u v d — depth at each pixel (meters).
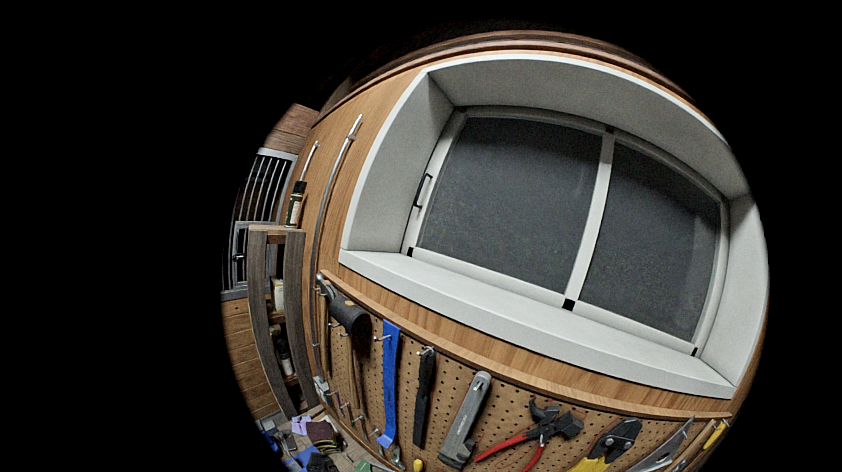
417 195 0.528
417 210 0.577
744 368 0.138
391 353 0.330
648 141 0.348
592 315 0.471
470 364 0.296
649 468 0.204
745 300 0.195
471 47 0.231
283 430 0.292
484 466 0.330
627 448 0.208
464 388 0.310
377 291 0.374
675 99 0.126
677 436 0.186
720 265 0.318
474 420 0.315
